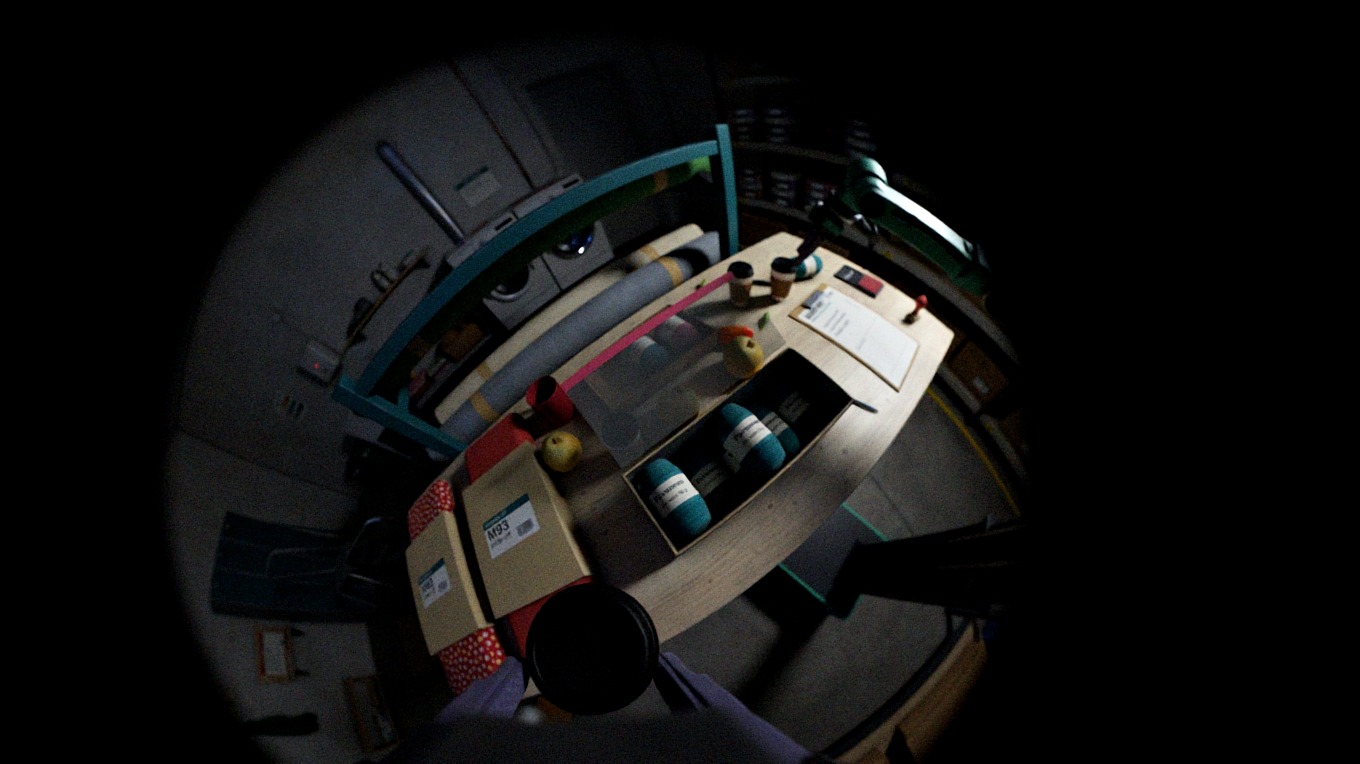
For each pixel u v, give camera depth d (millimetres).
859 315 370
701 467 368
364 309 1453
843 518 743
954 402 655
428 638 453
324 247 931
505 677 79
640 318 624
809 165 716
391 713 1496
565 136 1230
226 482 1075
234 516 946
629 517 458
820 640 767
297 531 1591
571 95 868
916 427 796
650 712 943
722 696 57
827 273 440
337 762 681
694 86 659
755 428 295
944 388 708
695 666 966
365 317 1482
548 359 793
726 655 932
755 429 295
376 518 917
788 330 445
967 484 535
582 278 1947
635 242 2405
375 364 428
